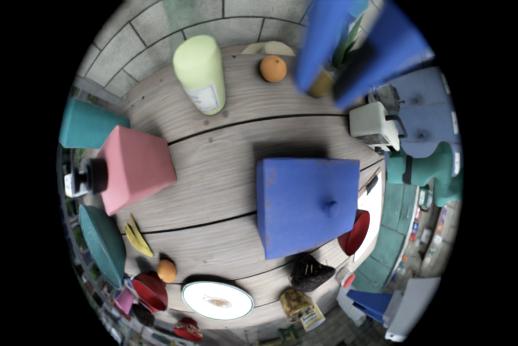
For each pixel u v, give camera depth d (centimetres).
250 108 20.7
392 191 73.8
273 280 25.3
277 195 15.0
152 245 18.2
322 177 16.2
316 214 16.6
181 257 20.1
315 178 16.0
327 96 23.9
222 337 111.8
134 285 11.2
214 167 20.4
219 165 20.6
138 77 31.6
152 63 31.0
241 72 19.5
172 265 18.1
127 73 22.5
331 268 19.7
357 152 27.5
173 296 19.9
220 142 20.2
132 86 33.3
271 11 26.7
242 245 22.6
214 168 20.4
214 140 20.0
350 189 18.0
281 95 21.6
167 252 19.2
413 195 45.0
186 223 20.0
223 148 20.4
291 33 41.3
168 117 17.5
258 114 21.1
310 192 16.0
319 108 23.6
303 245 16.7
